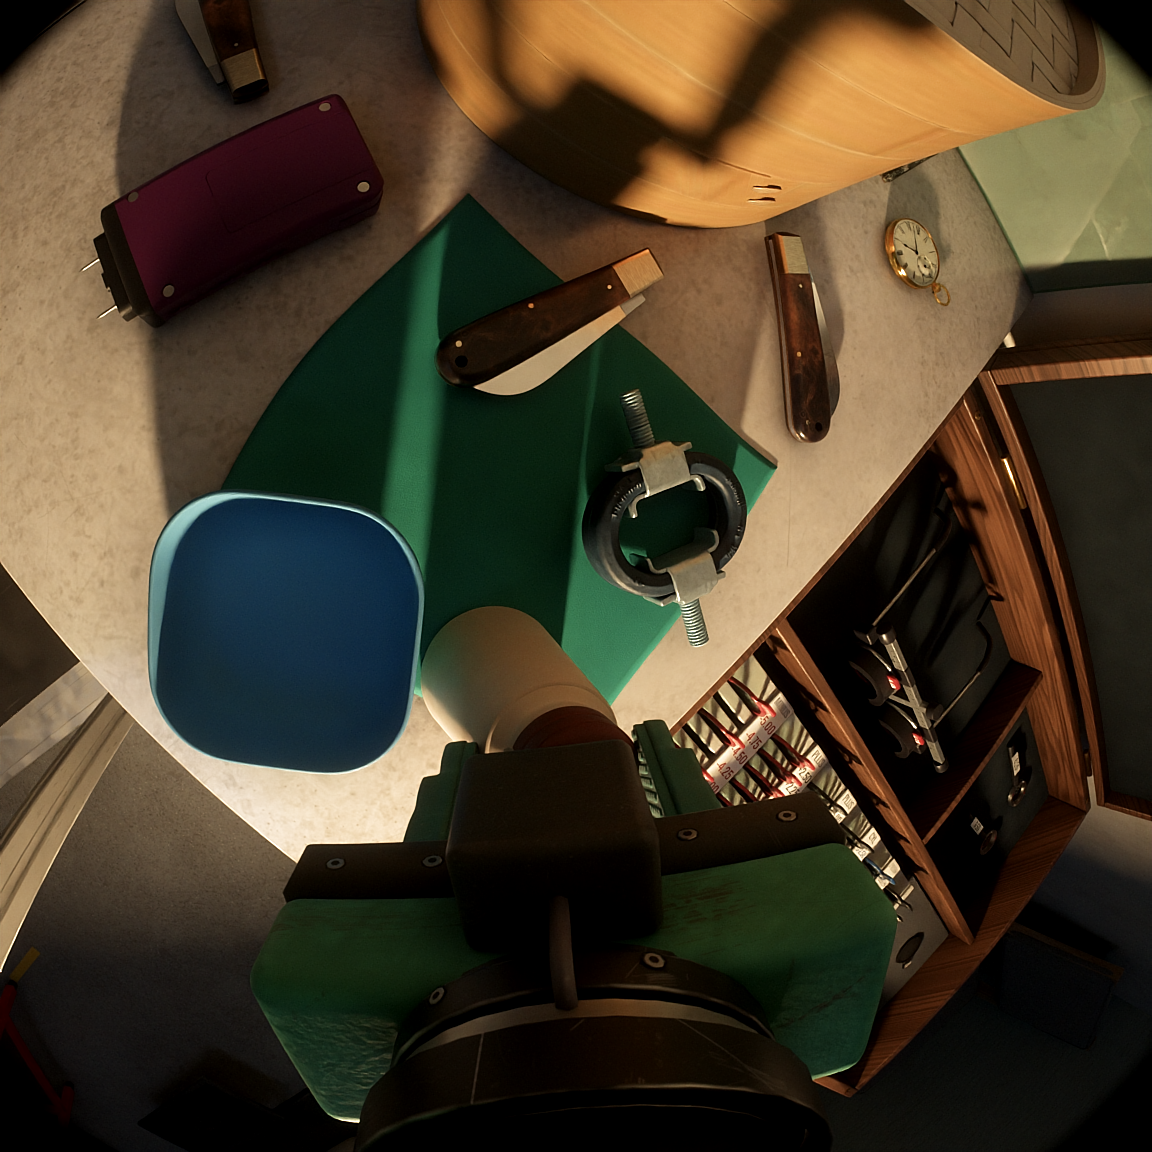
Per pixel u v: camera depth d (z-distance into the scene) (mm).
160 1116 981
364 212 233
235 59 199
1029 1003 1165
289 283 242
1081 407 370
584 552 305
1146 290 307
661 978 82
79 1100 1014
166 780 1068
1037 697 581
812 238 323
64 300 206
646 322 298
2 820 935
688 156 217
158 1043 1100
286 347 247
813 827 123
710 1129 61
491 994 80
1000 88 124
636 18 150
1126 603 441
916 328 358
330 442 259
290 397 250
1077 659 514
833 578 475
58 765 458
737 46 146
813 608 472
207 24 190
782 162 210
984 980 1511
